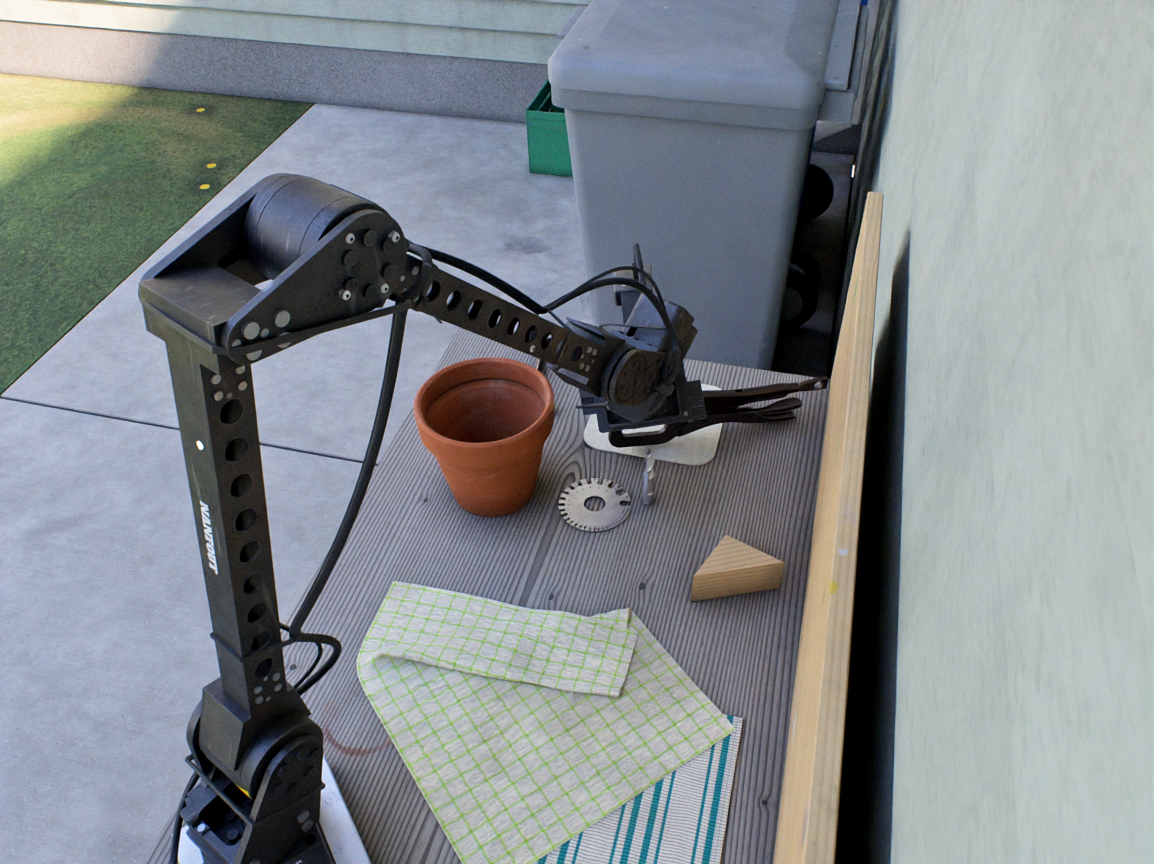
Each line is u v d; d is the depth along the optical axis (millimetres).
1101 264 335
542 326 784
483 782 884
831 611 675
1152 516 253
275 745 701
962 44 908
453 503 1145
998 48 670
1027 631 354
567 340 823
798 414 1246
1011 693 354
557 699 942
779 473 1168
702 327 2276
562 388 1296
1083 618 309
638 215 2103
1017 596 372
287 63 3940
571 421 1247
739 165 1957
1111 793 265
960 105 838
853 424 817
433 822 859
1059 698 312
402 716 936
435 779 887
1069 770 293
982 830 384
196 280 541
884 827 615
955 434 578
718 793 869
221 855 722
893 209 1399
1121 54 369
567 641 990
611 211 2114
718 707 936
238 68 4015
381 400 623
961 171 760
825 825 563
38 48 4211
